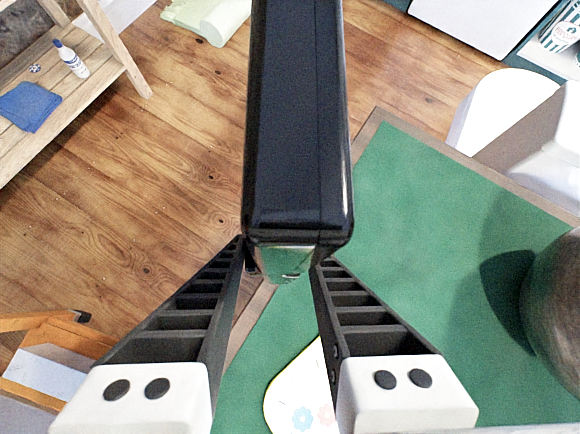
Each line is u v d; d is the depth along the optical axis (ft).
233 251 0.381
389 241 1.377
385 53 4.837
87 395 0.170
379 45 4.879
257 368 1.184
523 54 4.537
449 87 4.721
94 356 2.653
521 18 4.160
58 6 3.574
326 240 0.173
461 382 1.220
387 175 1.477
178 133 4.158
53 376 2.304
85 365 2.464
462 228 1.421
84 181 3.862
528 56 4.522
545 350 1.015
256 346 1.208
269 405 1.127
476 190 1.486
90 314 3.362
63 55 3.240
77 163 3.927
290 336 1.228
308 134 0.182
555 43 4.424
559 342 0.955
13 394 1.427
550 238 1.436
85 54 3.661
